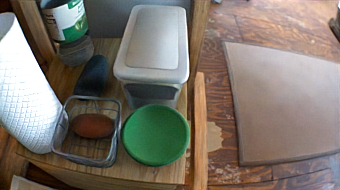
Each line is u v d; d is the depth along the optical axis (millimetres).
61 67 558
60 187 689
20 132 311
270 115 857
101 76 491
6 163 689
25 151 396
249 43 1186
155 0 617
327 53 1173
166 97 455
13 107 265
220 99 935
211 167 736
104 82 496
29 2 564
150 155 320
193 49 615
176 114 365
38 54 701
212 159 757
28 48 283
